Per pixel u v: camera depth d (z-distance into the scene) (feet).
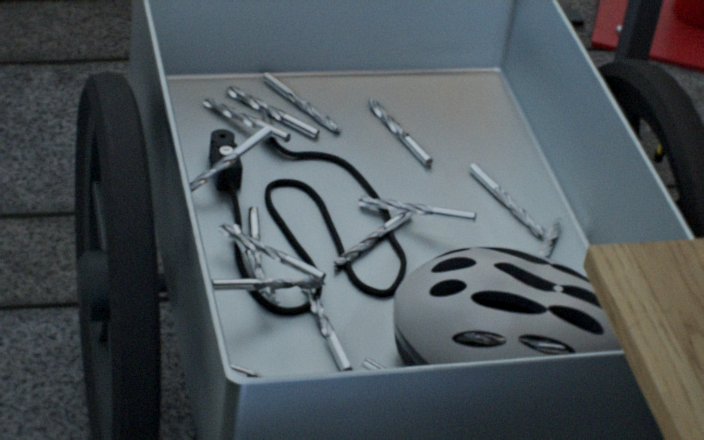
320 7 7.105
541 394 5.159
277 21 7.102
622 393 5.247
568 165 6.756
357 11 7.161
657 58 9.506
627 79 6.445
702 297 3.790
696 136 6.049
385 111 7.077
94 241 6.750
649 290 3.788
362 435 5.092
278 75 7.270
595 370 5.145
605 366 5.144
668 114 6.132
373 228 6.494
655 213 5.927
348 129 7.011
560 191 6.833
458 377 5.021
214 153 6.580
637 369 3.633
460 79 7.429
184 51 7.092
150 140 6.392
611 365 5.148
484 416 5.164
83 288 6.043
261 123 6.823
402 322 5.732
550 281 5.734
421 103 7.236
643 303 3.748
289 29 7.142
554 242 6.561
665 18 9.859
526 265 5.756
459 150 6.987
